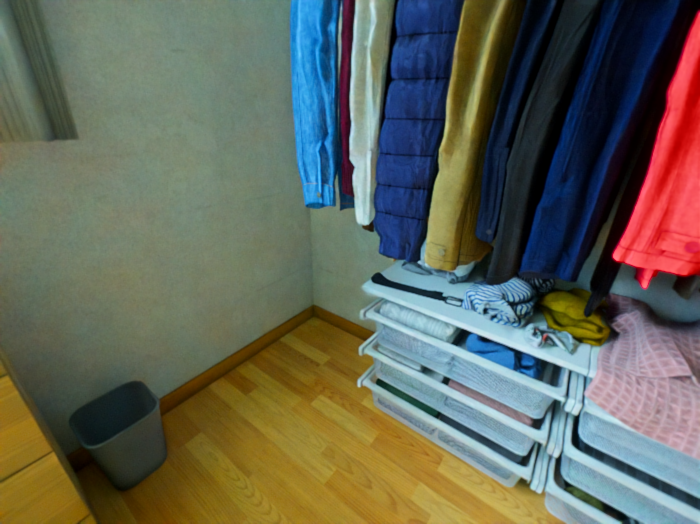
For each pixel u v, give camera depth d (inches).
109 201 35.50
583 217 18.85
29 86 25.51
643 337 26.83
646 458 27.94
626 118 15.82
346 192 29.19
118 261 37.84
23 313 32.21
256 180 50.46
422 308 34.72
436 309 34.44
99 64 31.72
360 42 22.46
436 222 23.79
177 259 43.58
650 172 15.40
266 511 36.57
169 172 39.73
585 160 17.62
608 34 14.77
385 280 39.23
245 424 46.79
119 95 33.67
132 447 36.36
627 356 27.39
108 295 37.97
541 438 31.32
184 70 37.98
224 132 44.06
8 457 20.68
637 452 27.48
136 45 33.68
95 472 40.11
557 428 32.44
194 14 37.23
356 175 27.28
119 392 40.43
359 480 39.92
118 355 40.76
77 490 25.50
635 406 24.53
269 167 51.80
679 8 13.76
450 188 22.38
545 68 16.97
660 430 24.42
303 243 63.50
